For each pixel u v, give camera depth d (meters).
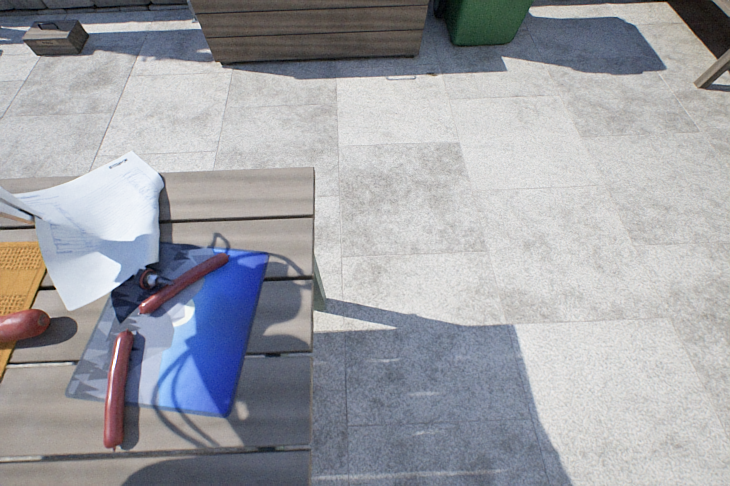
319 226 1.381
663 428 1.023
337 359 1.134
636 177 1.470
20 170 1.551
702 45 1.897
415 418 1.047
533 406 1.057
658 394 1.067
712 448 0.996
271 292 0.480
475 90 1.754
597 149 1.550
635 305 1.203
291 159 1.554
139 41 2.010
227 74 1.851
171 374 0.429
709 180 1.456
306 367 0.432
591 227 1.356
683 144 1.555
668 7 2.080
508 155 1.542
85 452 0.392
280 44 1.774
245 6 1.598
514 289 1.239
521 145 1.569
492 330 1.170
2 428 0.405
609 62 1.841
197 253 0.510
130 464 0.385
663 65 1.821
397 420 1.045
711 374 1.091
